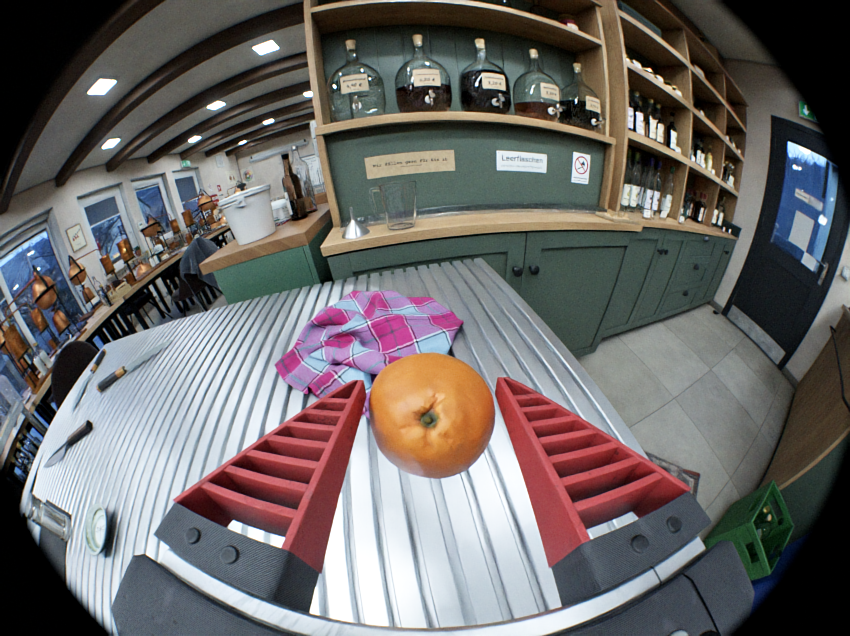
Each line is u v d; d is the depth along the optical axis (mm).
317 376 340
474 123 642
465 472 229
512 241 681
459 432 80
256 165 5316
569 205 836
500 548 151
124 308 1566
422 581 139
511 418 81
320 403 85
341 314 419
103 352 423
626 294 1049
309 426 70
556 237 692
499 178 775
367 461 236
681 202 838
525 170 761
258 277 649
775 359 663
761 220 647
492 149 705
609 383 1061
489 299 472
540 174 777
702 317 1341
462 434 80
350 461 236
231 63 1067
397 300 452
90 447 161
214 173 4117
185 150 2775
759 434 436
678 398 865
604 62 447
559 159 741
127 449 198
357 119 555
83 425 175
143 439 221
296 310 505
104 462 155
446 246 661
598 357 1219
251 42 888
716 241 928
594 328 1022
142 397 296
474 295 506
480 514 188
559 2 314
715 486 425
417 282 553
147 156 1928
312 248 662
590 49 454
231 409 292
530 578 127
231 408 293
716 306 1379
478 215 715
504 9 344
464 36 520
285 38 1040
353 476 221
